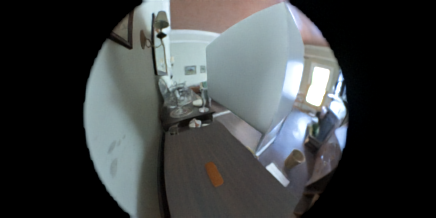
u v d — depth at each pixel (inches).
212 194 5.33
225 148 10.53
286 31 8.23
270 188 4.95
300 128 63.02
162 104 31.39
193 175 7.08
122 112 6.51
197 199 4.81
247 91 27.84
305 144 39.84
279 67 14.47
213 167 8.03
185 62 113.35
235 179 6.62
